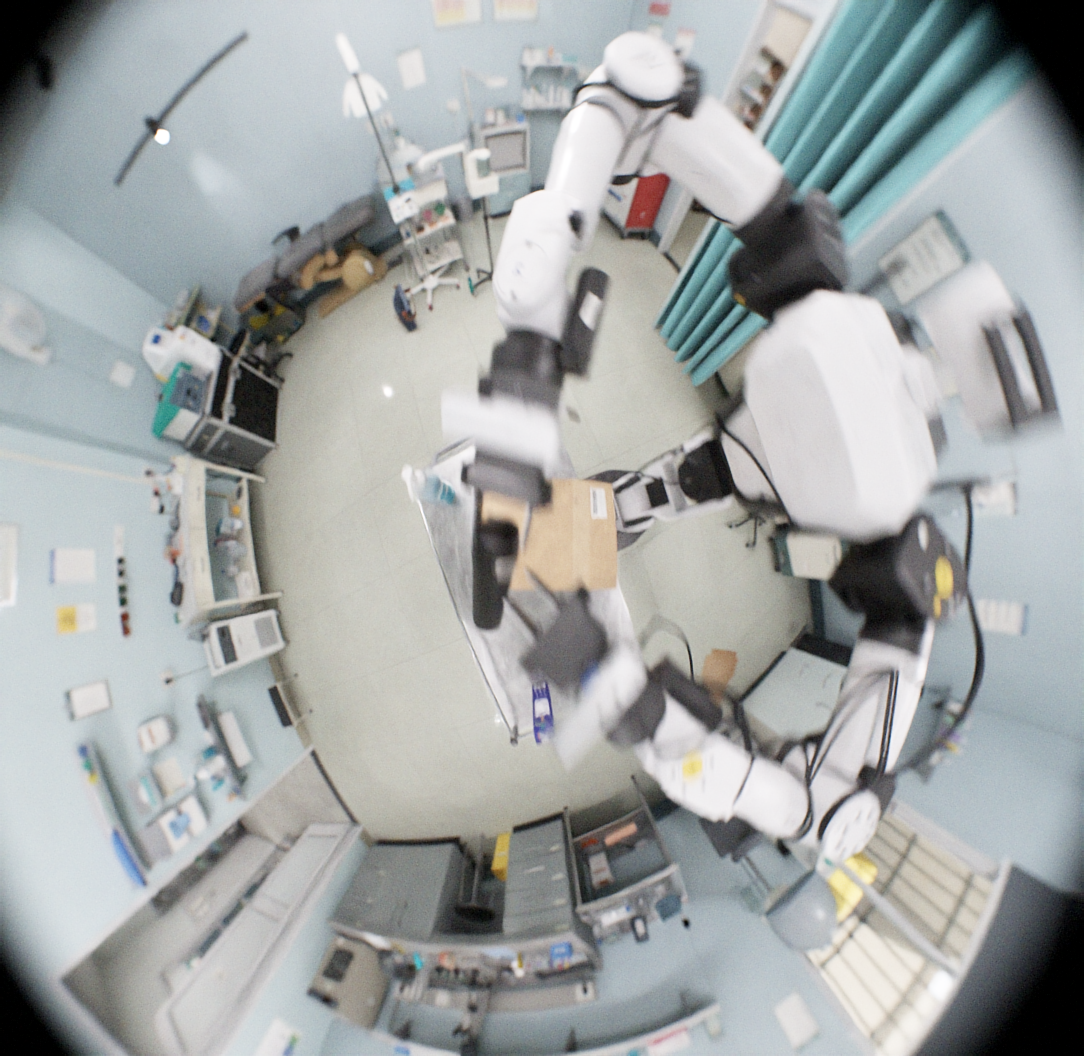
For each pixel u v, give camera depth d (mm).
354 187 922
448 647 1392
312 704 1334
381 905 616
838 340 87
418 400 1507
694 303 866
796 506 188
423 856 1050
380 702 1354
